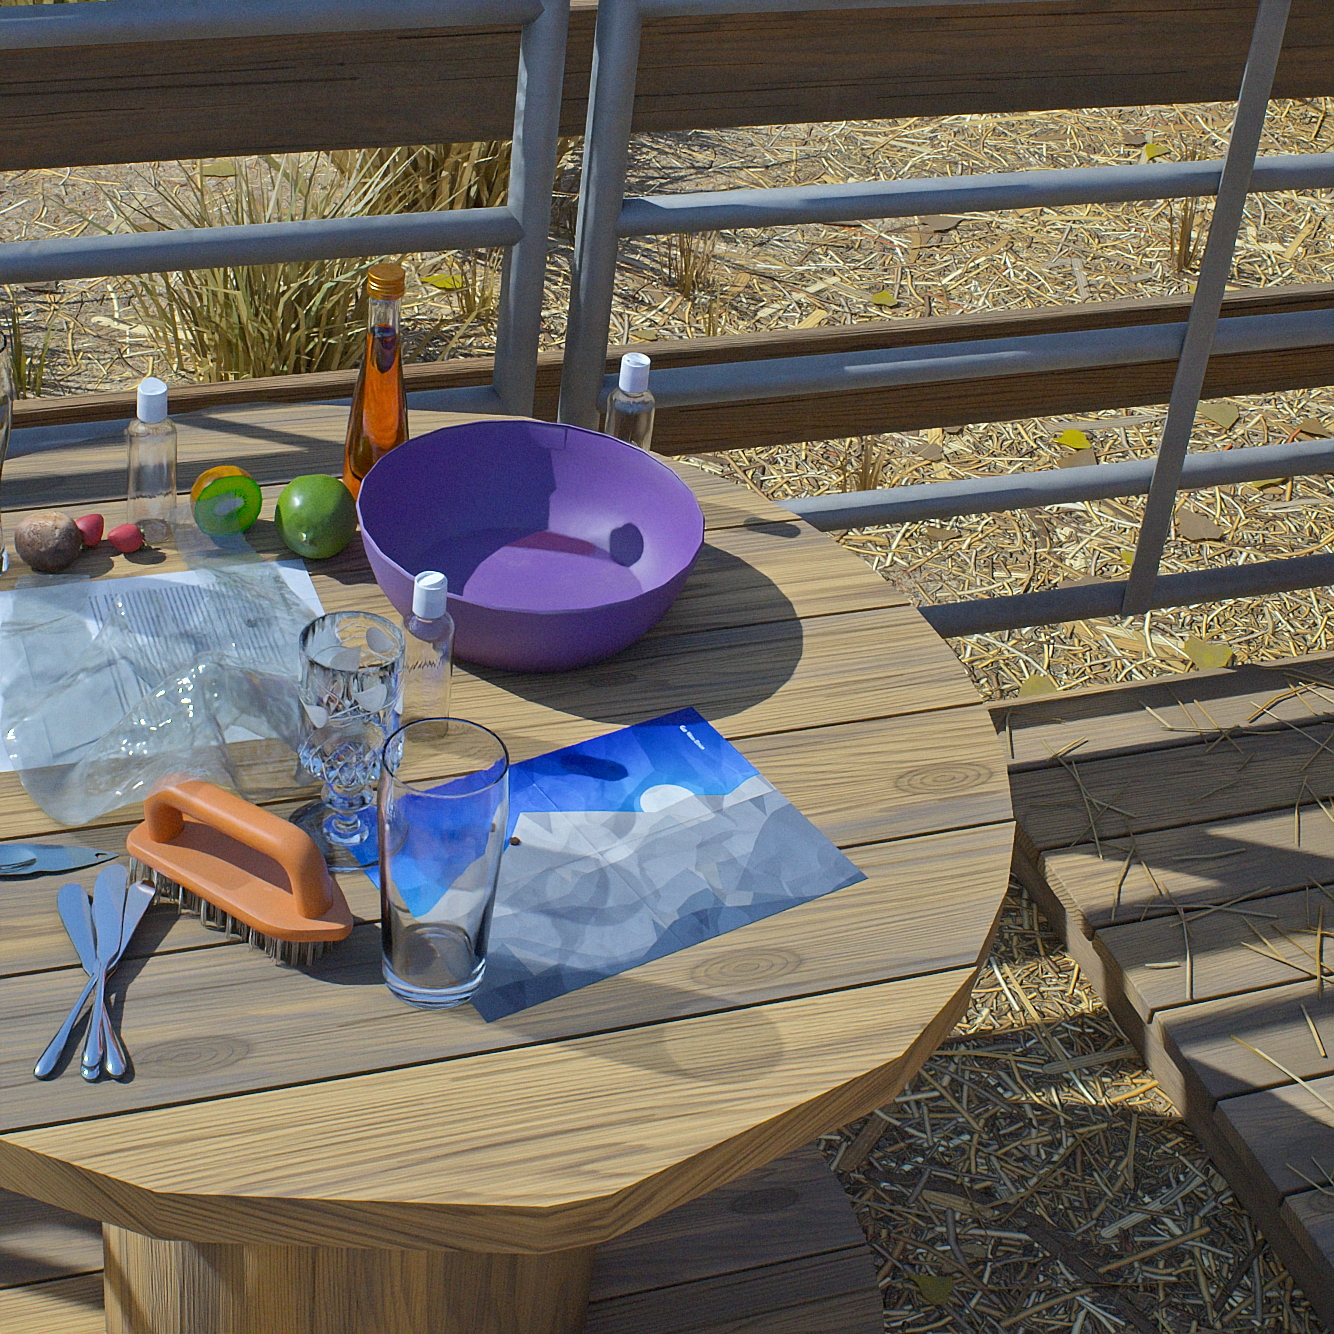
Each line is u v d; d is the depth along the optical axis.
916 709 1.933
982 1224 2.324
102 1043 1.550
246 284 3.464
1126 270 3.983
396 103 2.462
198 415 2.184
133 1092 1.534
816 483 3.376
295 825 1.630
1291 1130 2.339
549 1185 1.505
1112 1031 2.561
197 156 2.421
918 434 3.506
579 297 2.494
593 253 2.468
